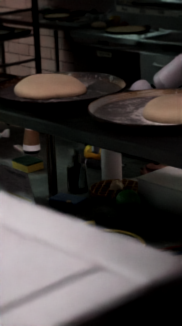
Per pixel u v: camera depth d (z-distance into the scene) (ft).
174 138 6.291
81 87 7.711
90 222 7.977
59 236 1.945
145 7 19.837
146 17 19.883
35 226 2.009
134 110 7.093
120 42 18.716
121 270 1.762
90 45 19.480
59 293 1.668
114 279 1.719
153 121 6.701
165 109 6.676
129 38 18.498
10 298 1.656
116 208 8.647
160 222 8.239
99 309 1.613
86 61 19.697
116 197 8.411
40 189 9.290
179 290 1.771
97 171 9.810
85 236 1.939
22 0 25.140
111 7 22.366
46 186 9.377
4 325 1.553
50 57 24.817
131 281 1.707
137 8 20.021
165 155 6.017
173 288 1.756
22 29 15.361
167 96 6.978
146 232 8.013
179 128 6.422
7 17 22.348
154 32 19.131
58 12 22.927
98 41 19.356
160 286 1.725
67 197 8.760
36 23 15.034
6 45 26.198
